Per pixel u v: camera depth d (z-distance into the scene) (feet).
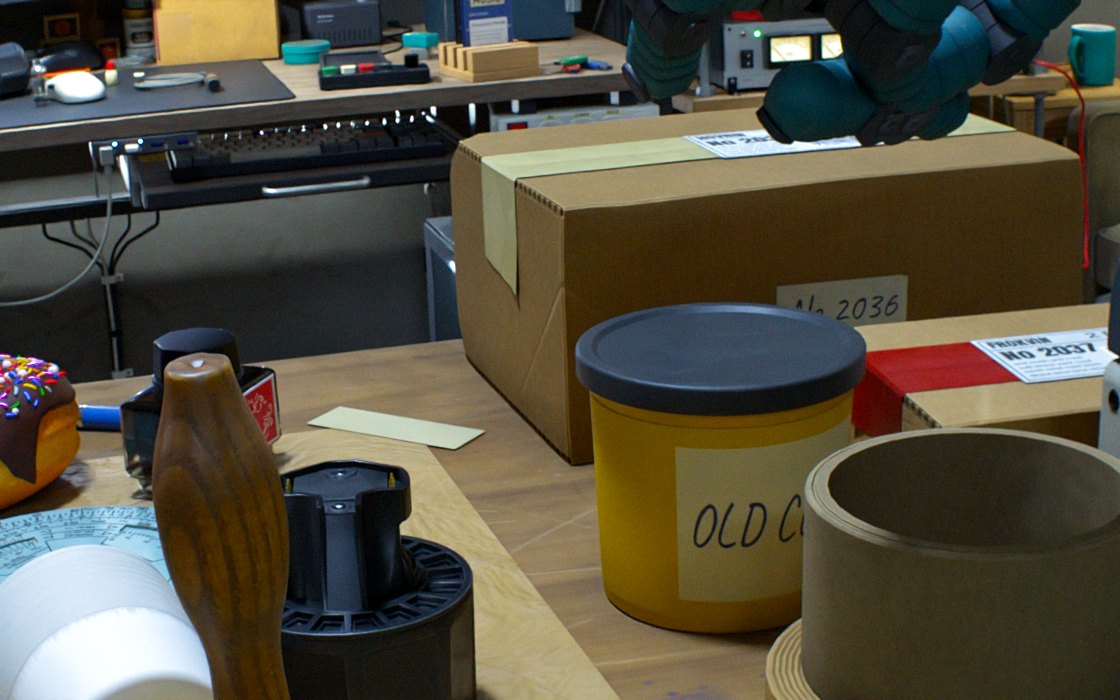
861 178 2.455
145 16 9.105
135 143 7.635
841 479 1.551
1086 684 1.385
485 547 2.220
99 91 7.995
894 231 2.489
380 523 1.739
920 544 1.372
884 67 1.201
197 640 1.671
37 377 2.402
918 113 1.297
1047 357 2.165
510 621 2.023
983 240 2.528
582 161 2.610
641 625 1.998
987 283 2.548
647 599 1.985
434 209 10.119
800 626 1.614
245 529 1.186
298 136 8.220
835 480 1.539
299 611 1.725
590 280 2.397
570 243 2.377
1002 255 2.543
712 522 1.918
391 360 2.946
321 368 2.927
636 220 2.392
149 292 10.036
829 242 2.468
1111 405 1.797
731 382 1.889
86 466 2.555
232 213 10.016
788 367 1.924
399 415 2.696
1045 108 9.638
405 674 1.709
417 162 8.046
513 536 2.252
